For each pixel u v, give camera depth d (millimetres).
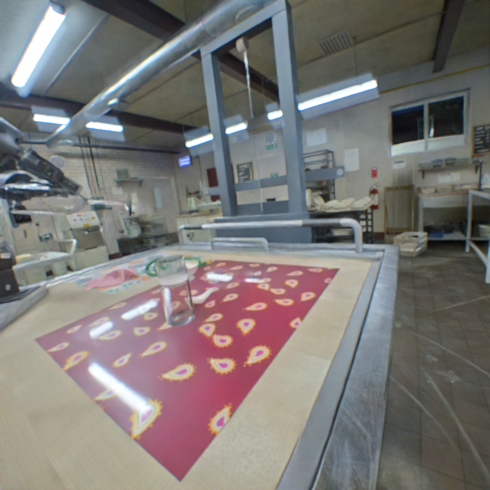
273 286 683
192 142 4913
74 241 1749
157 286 803
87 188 5393
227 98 4325
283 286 674
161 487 217
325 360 368
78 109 3673
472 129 3519
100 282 879
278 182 1226
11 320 651
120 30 2259
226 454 244
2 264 710
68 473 234
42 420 305
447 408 1123
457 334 1649
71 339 512
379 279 605
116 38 2363
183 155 7173
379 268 715
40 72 2683
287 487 203
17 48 2210
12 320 653
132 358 424
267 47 2899
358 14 2440
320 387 318
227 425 278
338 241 3068
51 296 831
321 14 2398
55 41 2234
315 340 420
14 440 275
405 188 4212
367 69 3753
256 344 426
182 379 360
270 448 245
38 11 1838
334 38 2811
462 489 794
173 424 284
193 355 415
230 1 1648
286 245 1120
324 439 243
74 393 352
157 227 6222
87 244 4557
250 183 1322
